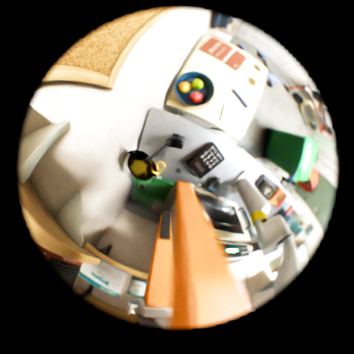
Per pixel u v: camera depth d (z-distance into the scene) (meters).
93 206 0.223
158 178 0.443
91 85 0.077
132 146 0.380
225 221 0.453
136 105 0.256
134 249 0.348
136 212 0.523
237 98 0.370
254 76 0.263
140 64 0.140
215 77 0.336
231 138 1.133
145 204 0.573
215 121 0.455
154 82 0.260
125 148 0.329
